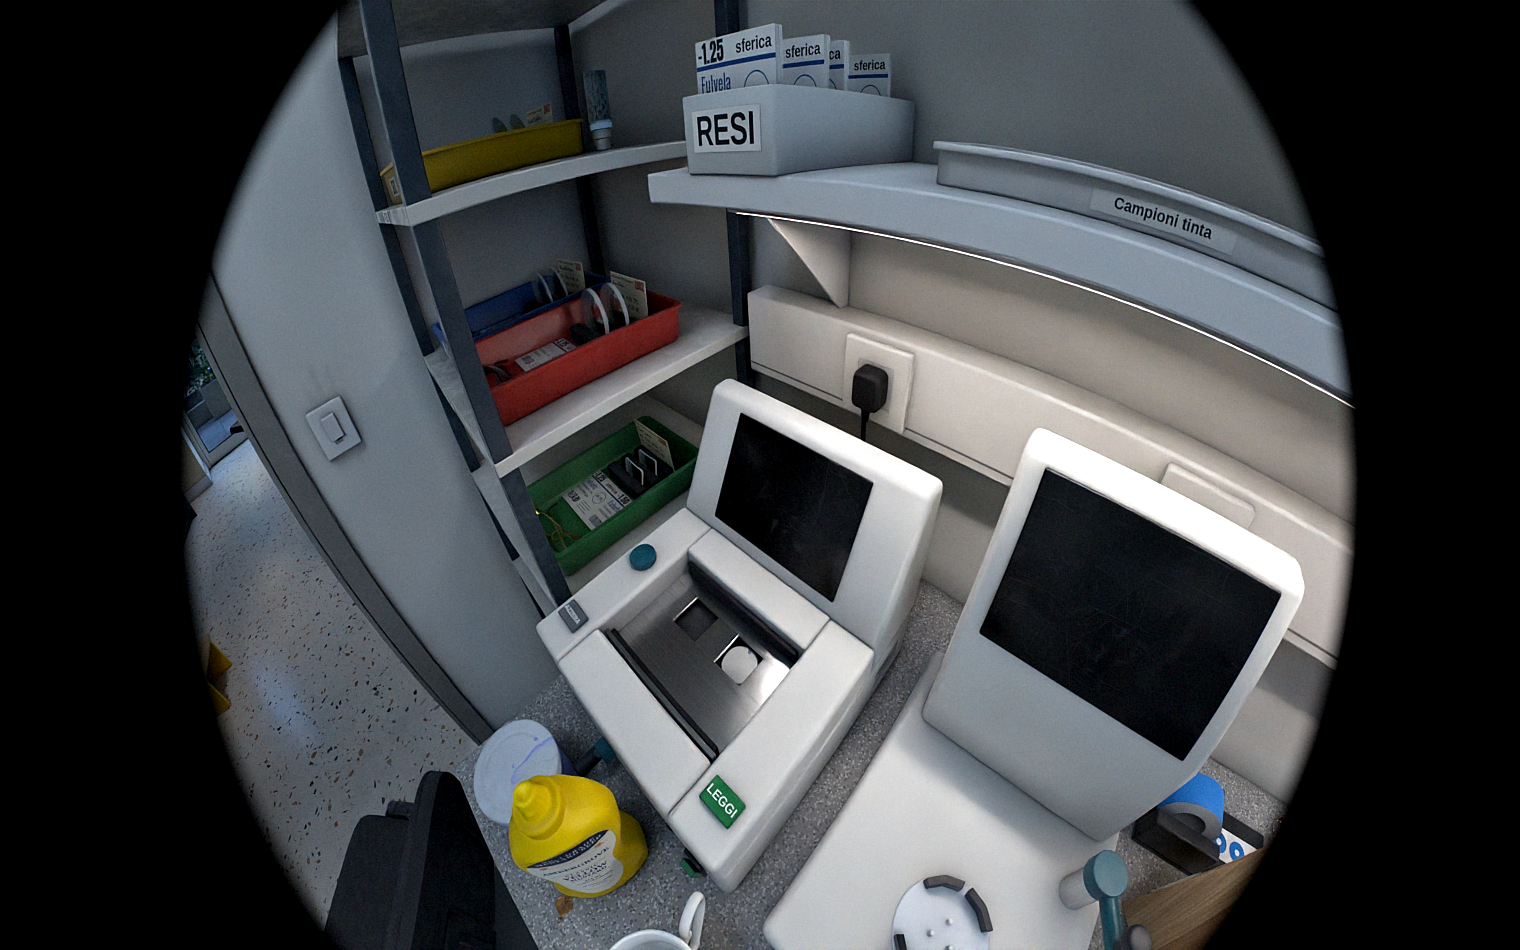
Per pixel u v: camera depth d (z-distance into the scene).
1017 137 0.317
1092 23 0.234
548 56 0.626
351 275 0.526
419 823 0.464
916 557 0.401
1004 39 0.284
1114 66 0.239
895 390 0.462
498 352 0.547
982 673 0.338
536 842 0.265
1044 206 0.198
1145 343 0.314
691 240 0.665
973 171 0.215
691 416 0.893
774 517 0.477
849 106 0.289
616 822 0.317
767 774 0.333
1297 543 0.233
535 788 0.265
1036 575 0.291
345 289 0.526
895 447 0.567
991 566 0.315
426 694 1.415
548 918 0.335
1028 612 0.297
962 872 0.323
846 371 0.497
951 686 0.373
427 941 0.386
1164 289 0.149
